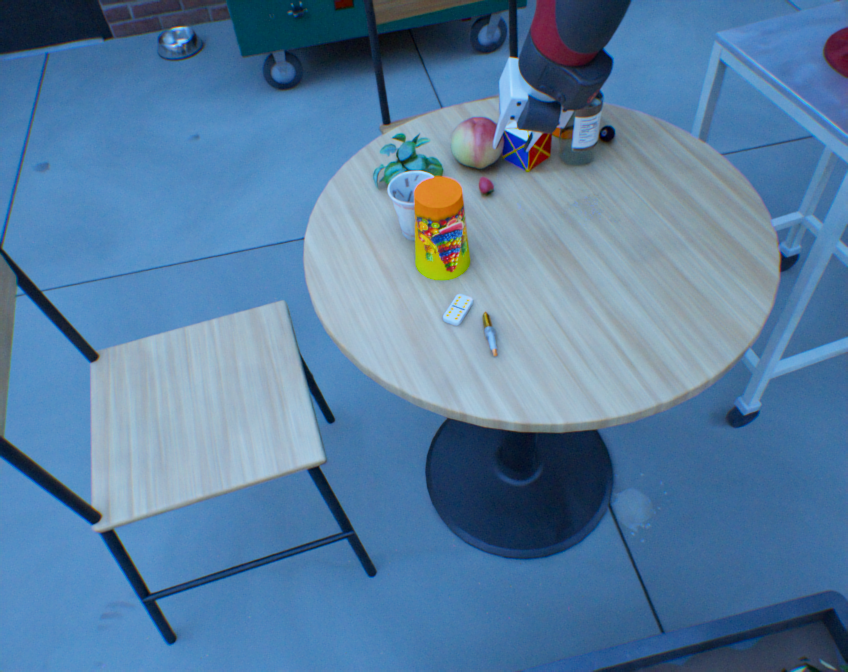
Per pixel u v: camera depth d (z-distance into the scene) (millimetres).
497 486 1592
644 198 1104
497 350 935
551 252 1043
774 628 1018
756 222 1053
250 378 1290
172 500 1144
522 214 1100
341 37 2575
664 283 990
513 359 924
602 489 1580
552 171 1161
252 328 1366
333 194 1163
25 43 3073
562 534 1520
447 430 1704
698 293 974
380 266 1050
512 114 906
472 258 1047
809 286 1316
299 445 1193
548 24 777
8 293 1105
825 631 1030
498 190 1140
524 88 879
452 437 1689
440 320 975
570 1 734
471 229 1087
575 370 906
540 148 1152
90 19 3058
